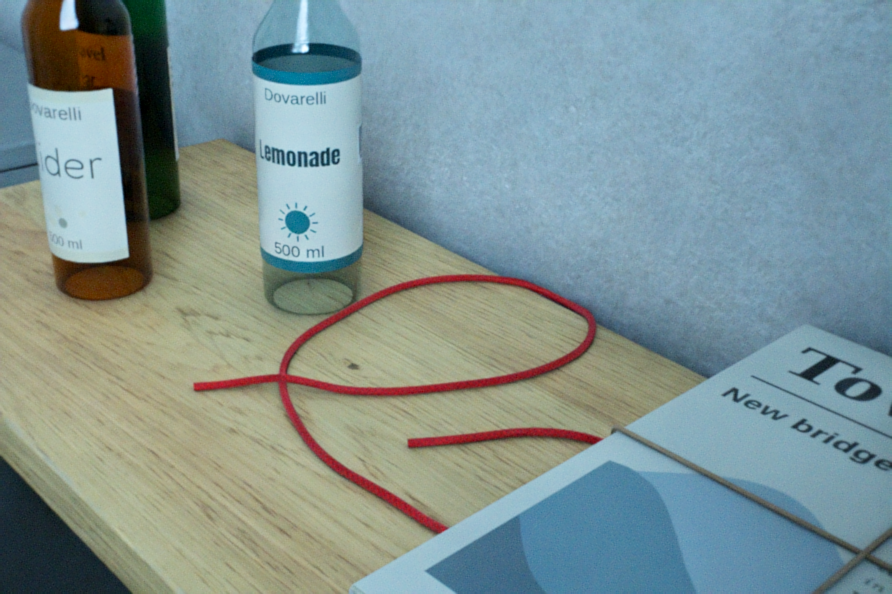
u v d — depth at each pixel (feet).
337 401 2.223
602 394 2.268
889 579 1.459
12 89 3.820
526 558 1.475
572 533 1.521
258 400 2.220
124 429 2.124
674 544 1.507
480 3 2.577
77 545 4.027
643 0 2.247
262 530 1.882
